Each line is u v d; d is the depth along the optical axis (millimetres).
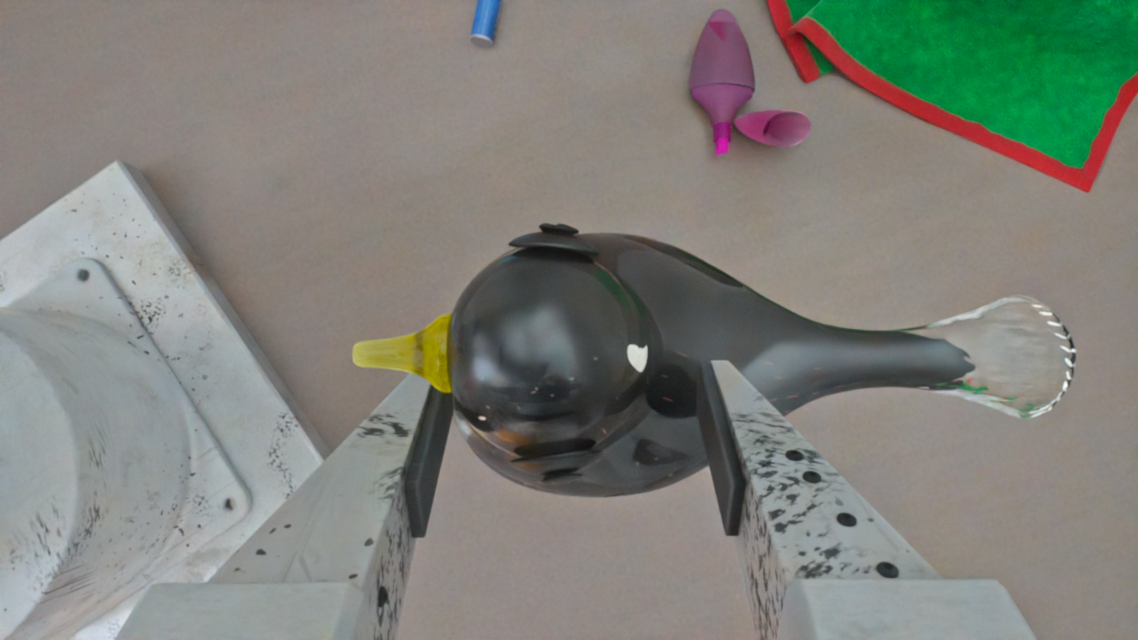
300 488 103
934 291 332
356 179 338
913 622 79
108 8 345
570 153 338
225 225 337
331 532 95
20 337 247
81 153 340
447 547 326
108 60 343
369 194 337
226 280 335
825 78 339
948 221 334
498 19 342
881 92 335
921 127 337
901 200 335
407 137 339
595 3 342
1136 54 323
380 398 331
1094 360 329
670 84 339
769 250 334
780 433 115
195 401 315
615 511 326
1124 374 328
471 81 340
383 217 336
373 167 338
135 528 275
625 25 342
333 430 330
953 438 327
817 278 332
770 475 106
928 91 335
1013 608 81
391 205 337
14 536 237
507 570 325
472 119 339
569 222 335
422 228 336
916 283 332
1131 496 324
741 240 334
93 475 247
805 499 101
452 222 336
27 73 343
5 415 239
